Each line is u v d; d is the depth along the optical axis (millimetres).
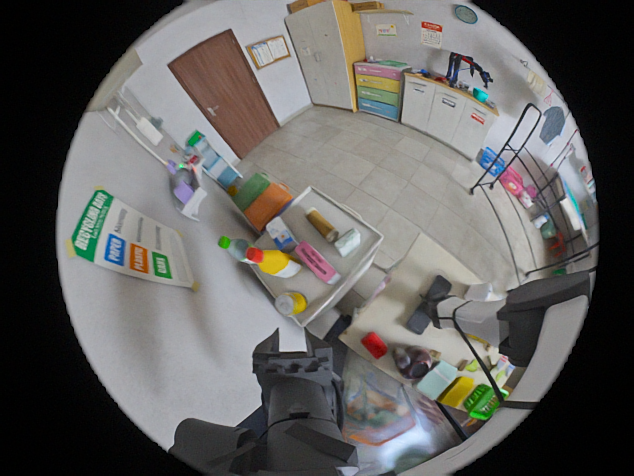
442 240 1150
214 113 1338
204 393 77
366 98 1744
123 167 148
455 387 217
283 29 839
